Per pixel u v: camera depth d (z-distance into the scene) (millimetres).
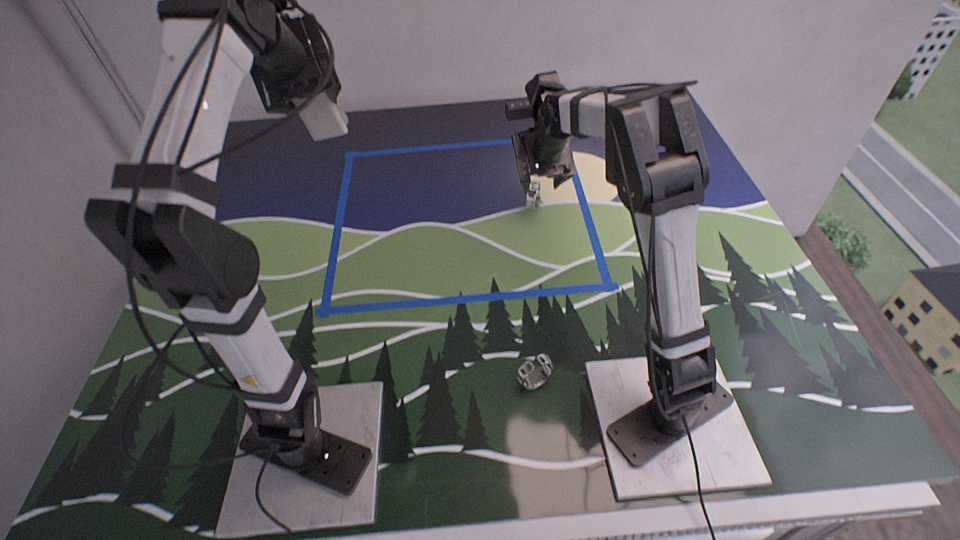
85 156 1443
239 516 691
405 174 1219
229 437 784
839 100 1638
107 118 1516
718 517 677
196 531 693
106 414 821
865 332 1797
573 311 917
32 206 1257
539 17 1380
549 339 878
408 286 976
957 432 1541
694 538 1159
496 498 704
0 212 1171
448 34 1398
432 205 1136
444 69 1472
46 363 1260
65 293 1335
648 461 713
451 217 1106
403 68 1462
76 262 1380
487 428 774
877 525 1380
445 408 800
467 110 1405
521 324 903
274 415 648
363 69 1456
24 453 1182
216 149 468
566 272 981
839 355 830
